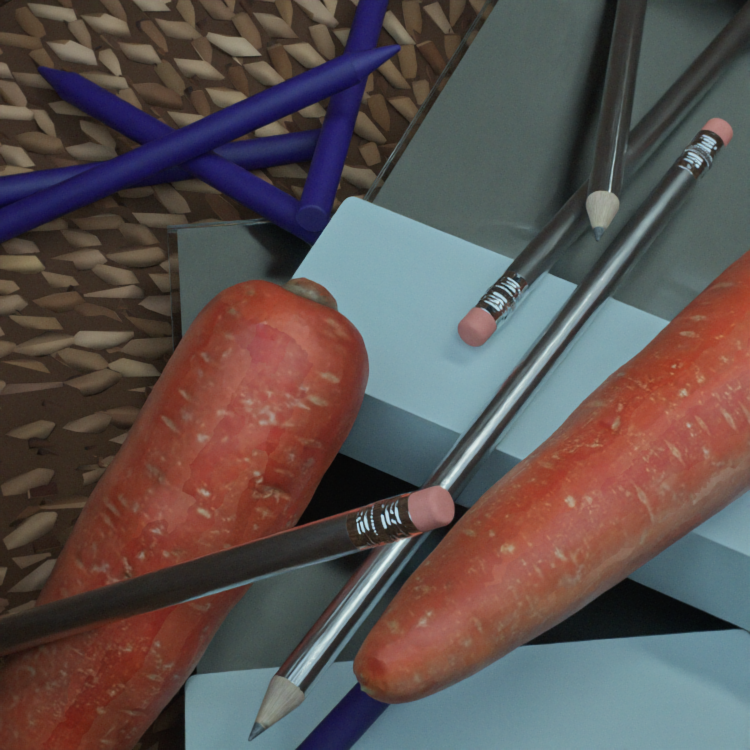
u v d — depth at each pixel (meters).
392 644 0.345
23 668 0.380
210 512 0.370
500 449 0.393
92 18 0.523
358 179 0.497
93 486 0.454
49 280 0.482
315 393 0.369
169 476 0.370
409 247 0.423
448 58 0.519
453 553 0.352
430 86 0.514
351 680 0.399
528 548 0.347
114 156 0.501
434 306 0.414
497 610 0.345
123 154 0.475
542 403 0.400
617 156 0.424
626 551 0.354
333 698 0.397
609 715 0.396
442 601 0.345
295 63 0.518
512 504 0.353
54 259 0.486
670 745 0.393
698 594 0.401
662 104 0.448
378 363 0.405
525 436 0.395
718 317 0.371
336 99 0.479
